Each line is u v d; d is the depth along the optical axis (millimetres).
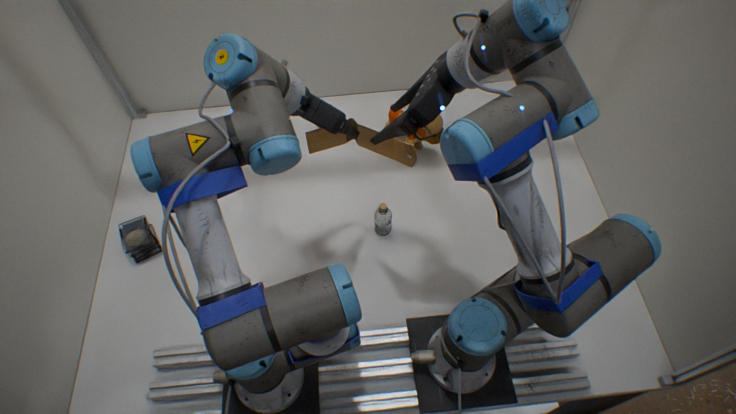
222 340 503
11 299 784
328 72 1265
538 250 513
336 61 1237
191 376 935
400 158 863
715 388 1690
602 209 1110
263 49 1183
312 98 684
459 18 1159
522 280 544
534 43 500
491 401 858
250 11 1091
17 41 858
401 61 1256
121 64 1179
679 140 837
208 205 529
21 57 866
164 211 518
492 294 769
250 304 515
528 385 882
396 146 838
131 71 1200
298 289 528
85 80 1085
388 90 1340
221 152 502
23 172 845
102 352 966
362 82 1306
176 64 1196
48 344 868
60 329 908
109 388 927
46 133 922
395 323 980
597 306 530
